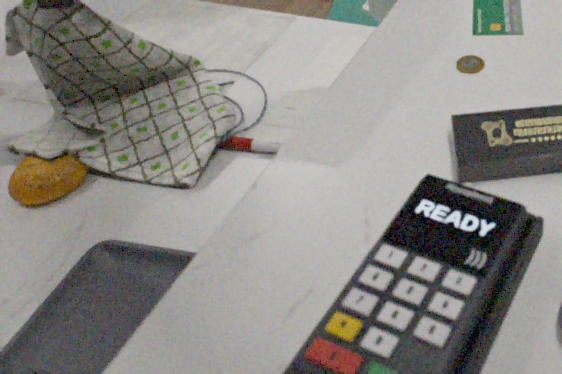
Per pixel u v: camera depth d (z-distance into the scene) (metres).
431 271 0.357
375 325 0.333
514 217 0.390
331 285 0.398
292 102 0.799
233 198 0.668
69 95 0.740
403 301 0.345
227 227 0.436
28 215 0.651
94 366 0.516
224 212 0.653
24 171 0.655
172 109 0.744
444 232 0.380
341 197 0.458
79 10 0.640
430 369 0.314
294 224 0.438
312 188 0.466
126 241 0.606
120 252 0.602
